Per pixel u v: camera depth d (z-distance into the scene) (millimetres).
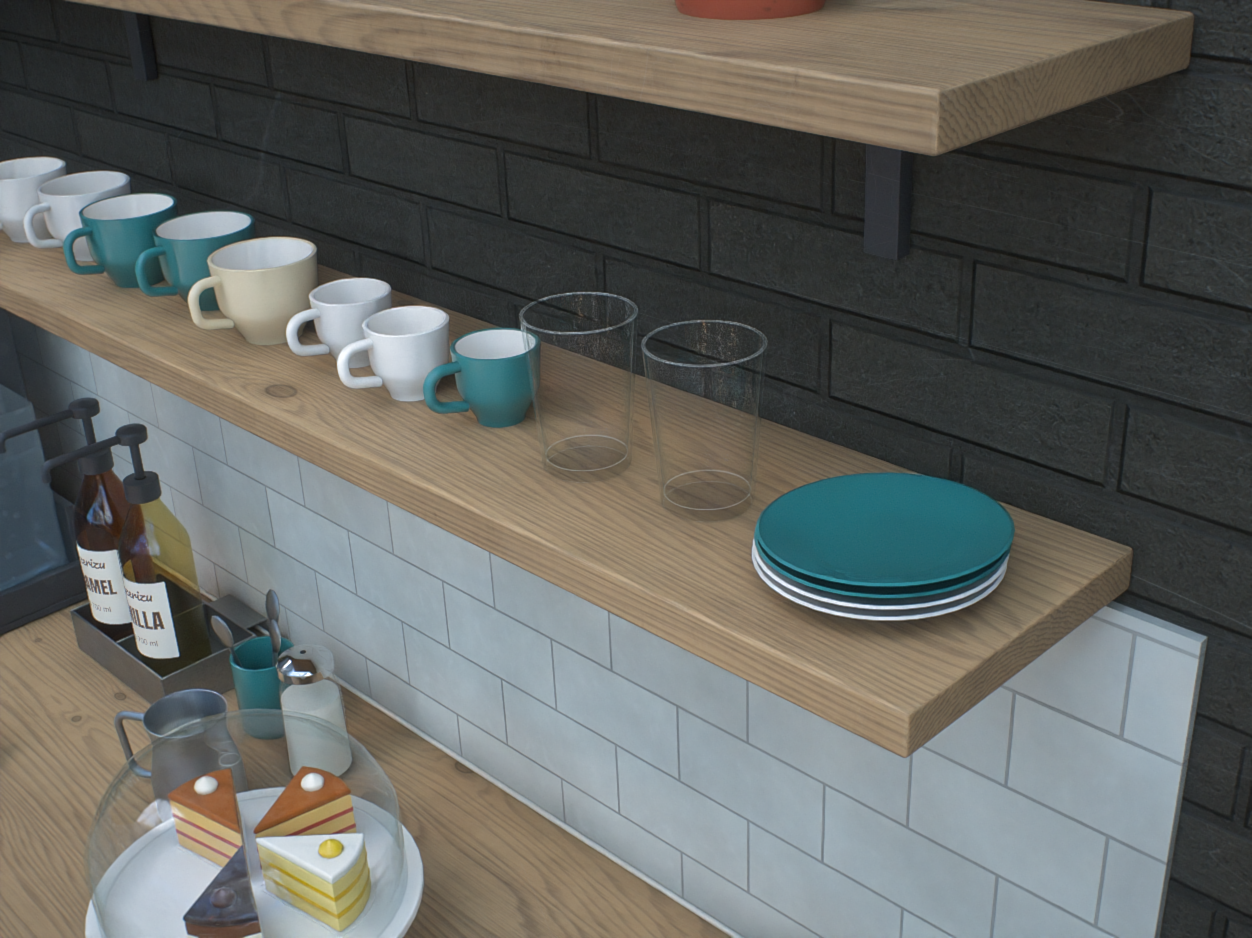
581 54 743
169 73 1487
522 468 999
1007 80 638
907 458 978
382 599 1517
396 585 1487
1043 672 944
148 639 1590
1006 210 861
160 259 1279
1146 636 879
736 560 879
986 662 781
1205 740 886
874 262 942
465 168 1202
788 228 983
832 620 817
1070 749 949
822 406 1016
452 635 1443
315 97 1319
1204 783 897
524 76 779
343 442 1047
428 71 1194
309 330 1245
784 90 661
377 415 1085
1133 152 793
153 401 1748
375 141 1277
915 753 1050
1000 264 877
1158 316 816
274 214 1434
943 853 1064
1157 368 827
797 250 984
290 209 1411
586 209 1117
